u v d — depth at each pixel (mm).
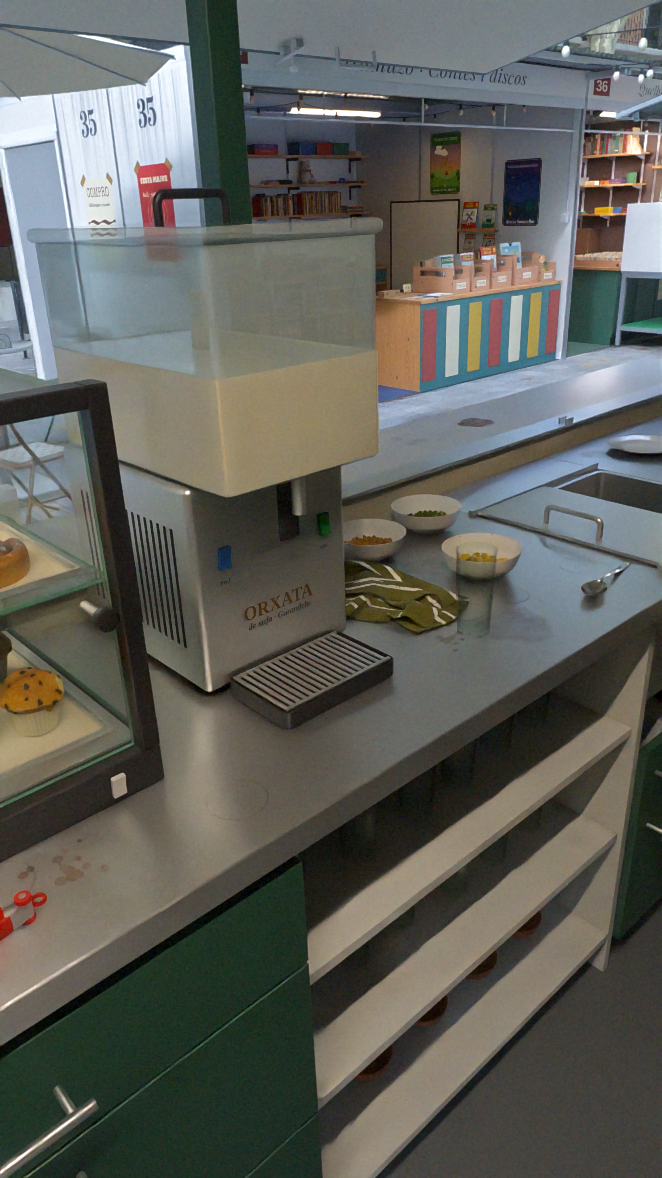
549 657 1207
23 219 7184
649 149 10363
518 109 8036
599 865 1713
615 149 10453
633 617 1315
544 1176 1431
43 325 7534
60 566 920
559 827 1670
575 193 7875
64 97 6109
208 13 1235
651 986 1766
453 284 7300
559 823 1681
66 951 757
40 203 6874
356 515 1765
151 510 1076
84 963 752
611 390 2587
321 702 1082
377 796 985
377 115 8491
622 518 1685
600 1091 1563
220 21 1251
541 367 8185
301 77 5524
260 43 2433
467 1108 1543
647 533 1607
